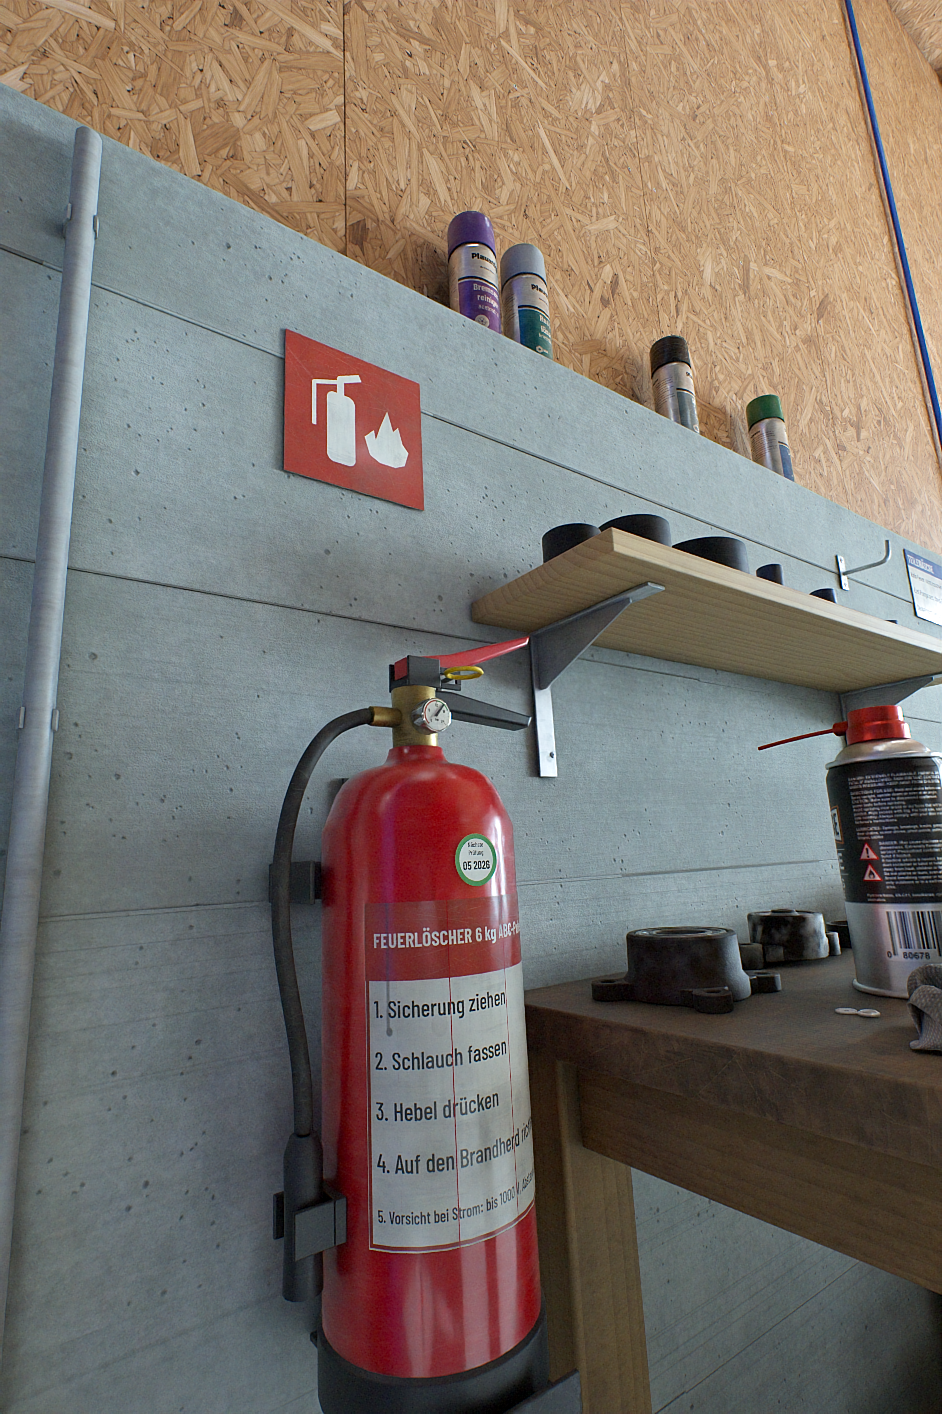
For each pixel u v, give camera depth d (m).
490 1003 0.461
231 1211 0.495
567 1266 0.575
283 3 0.894
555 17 1.280
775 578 0.825
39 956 0.460
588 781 0.791
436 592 0.719
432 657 0.568
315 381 0.679
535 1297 0.450
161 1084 0.486
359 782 0.503
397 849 0.466
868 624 0.835
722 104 1.644
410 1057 0.438
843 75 2.259
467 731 0.706
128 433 0.566
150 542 0.559
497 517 0.792
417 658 0.553
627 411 0.983
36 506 0.515
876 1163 0.415
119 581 0.539
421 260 0.946
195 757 0.545
